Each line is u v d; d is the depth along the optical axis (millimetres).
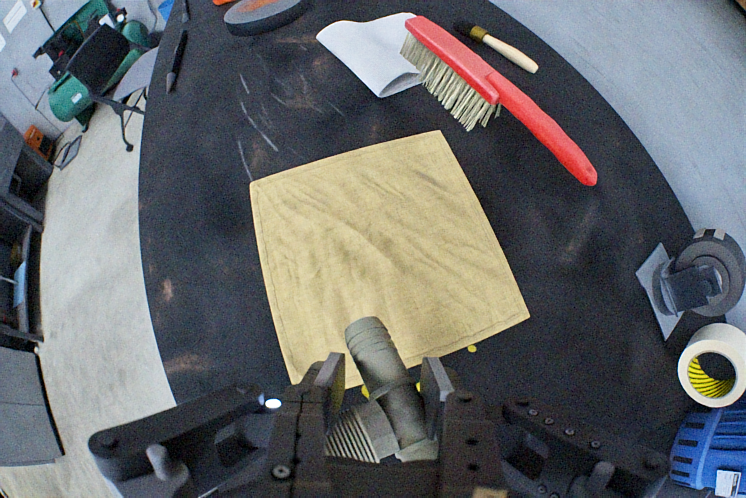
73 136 1483
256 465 172
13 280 718
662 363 204
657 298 222
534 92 333
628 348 214
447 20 394
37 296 936
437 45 264
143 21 1393
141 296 1052
